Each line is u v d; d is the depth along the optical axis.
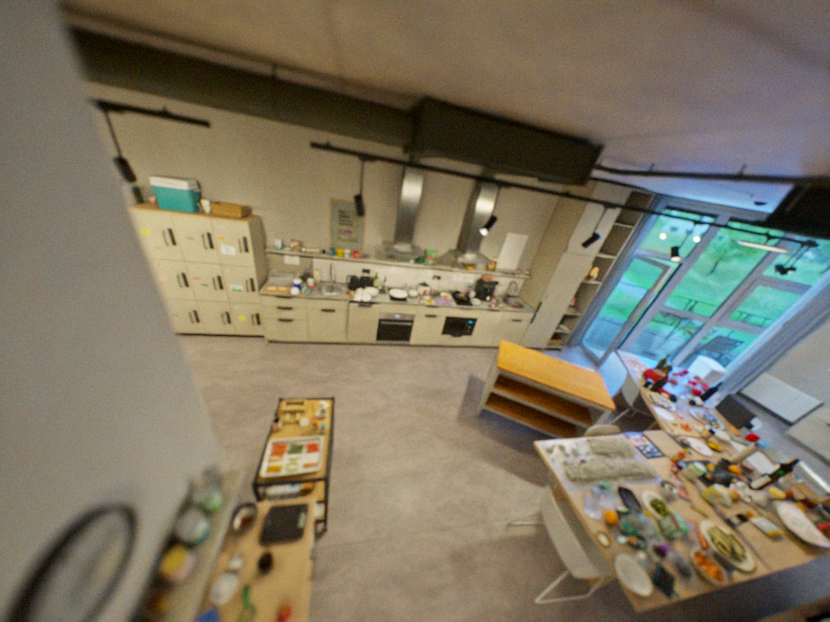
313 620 1.689
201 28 0.998
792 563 1.772
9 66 0.431
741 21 0.477
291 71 1.336
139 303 0.722
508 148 1.490
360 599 1.804
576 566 1.671
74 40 1.097
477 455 2.909
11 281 0.447
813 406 4.048
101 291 0.609
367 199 3.605
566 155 1.567
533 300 4.539
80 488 0.583
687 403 3.150
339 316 3.852
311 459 1.784
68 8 1.057
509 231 4.235
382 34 0.775
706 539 1.797
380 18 0.692
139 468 0.751
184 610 0.795
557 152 1.548
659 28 0.532
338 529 2.122
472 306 4.212
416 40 0.772
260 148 3.100
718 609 2.085
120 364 0.670
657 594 1.503
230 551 1.275
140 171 3.020
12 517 0.464
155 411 0.803
